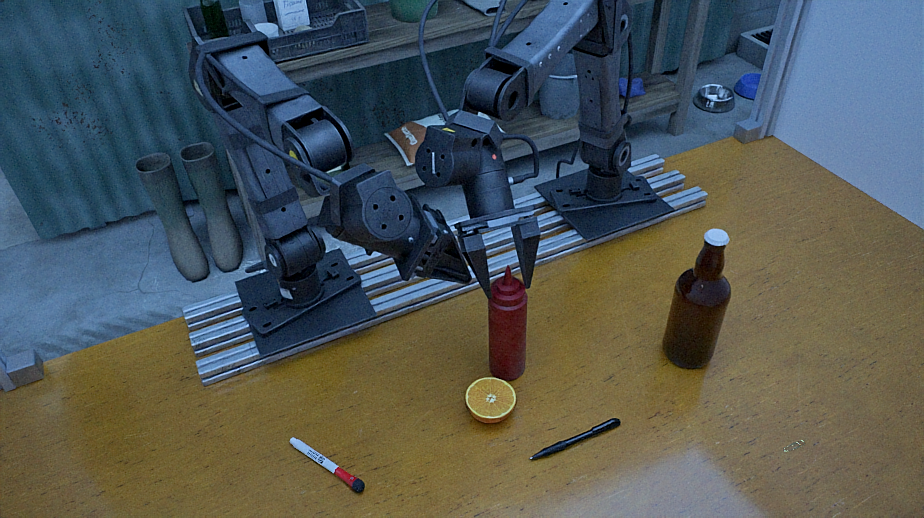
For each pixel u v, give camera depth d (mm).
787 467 930
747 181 1413
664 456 950
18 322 2349
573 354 1091
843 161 1392
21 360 1078
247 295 1167
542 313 1160
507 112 890
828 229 1292
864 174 1358
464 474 941
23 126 2343
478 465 951
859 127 1335
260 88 839
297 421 1017
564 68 2838
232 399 1051
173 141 2588
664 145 3003
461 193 2800
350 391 1054
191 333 1115
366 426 1005
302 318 1122
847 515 877
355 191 733
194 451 985
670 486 916
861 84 1303
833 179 1407
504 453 963
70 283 2486
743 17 3520
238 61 864
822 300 1157
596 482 925
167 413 1036
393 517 899
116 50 2321
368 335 1138
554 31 924
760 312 1142
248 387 1067
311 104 820
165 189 2364
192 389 1068
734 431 975
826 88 1375
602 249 1274
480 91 883
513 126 2785
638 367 1067
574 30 936
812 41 1370
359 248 2569
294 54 2115
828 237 1275
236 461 970
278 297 1146
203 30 2237
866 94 1300
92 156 2500
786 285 1187
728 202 1364
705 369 1059
